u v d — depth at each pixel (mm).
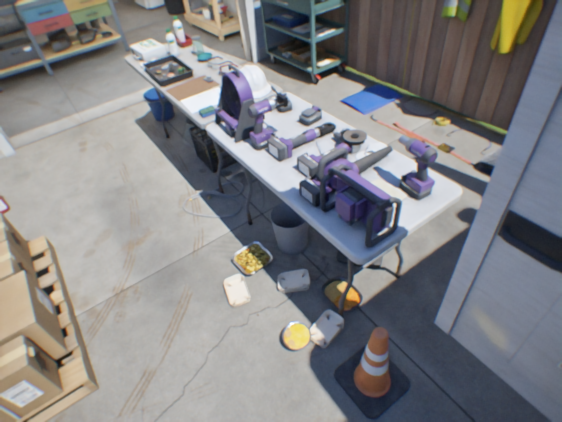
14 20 6645
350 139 1772
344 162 1551
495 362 1188
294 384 1783
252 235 2514
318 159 1686
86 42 5135
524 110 744
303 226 2189
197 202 2821
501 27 2499
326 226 1491
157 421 1730
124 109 4075
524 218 863
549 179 776
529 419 1577
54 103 4383
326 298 2103
